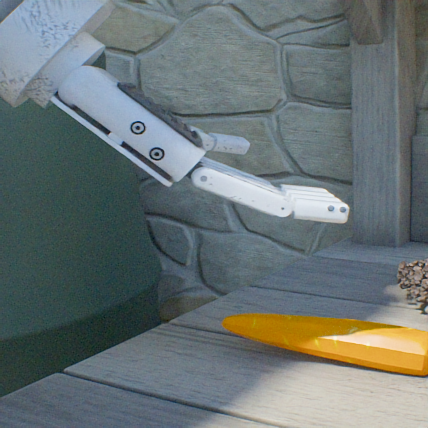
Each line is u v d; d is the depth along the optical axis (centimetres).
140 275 82.0
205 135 57.1
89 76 42.8
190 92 99.1
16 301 69.6
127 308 78.8
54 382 50.6
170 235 105.6
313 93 90.4
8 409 46.6
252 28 92.6
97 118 43.2
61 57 43.8
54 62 43.8
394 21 76.3
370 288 68.2
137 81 103.1
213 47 96.0
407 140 80.7
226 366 52.5
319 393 47.8
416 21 82.2
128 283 79.5
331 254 79.8
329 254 79.8
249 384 49.5
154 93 102.0
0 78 43.7
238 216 99.3
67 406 47.0
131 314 80.3
